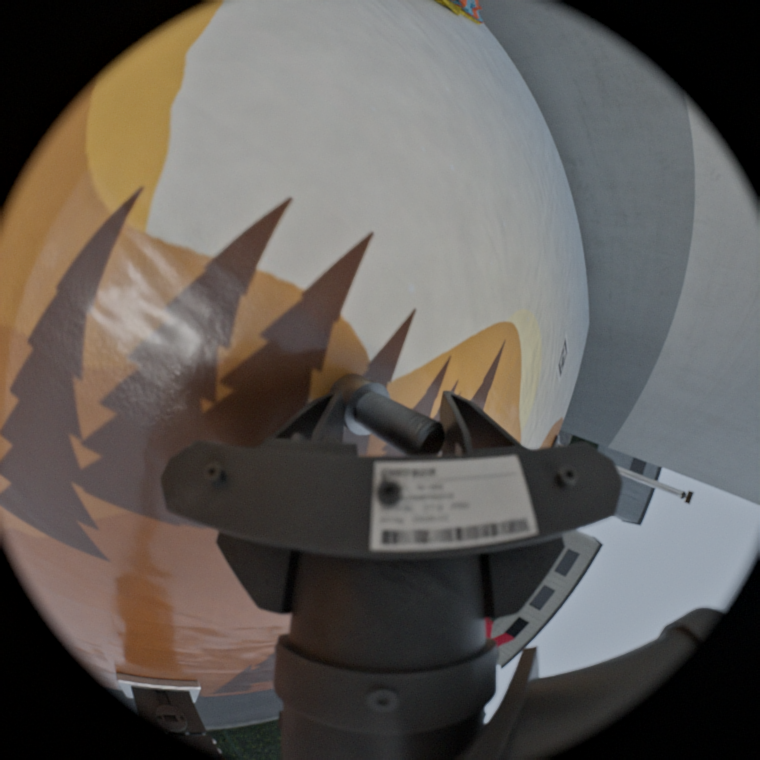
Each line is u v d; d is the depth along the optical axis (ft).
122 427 0.234
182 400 0.297
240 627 0.419
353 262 0.423
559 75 0.534
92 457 0.197
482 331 0.749
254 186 0.277
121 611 0.182
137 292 0.219
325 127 0.299
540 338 1.171
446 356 0.657
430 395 0.653
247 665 0.453
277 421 0.407
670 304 1.529
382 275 0.469
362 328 0.472
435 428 0.326
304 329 0.401
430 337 0.599
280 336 0.378
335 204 0.368
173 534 0.301
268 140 0.256
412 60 0.311
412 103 0.373
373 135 0.357
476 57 0.420
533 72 0.631
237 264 0.304
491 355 0.824
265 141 0.254
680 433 2.864
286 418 0.417
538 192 0.896
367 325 0.478
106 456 0.215
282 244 0.337
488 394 0.879
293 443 0.187
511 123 0.652
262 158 0.265
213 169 0.227
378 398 0.412
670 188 0.662
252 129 0.231
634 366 2.823
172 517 0.300
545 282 1.089
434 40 0.299
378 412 0.384
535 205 0.883
